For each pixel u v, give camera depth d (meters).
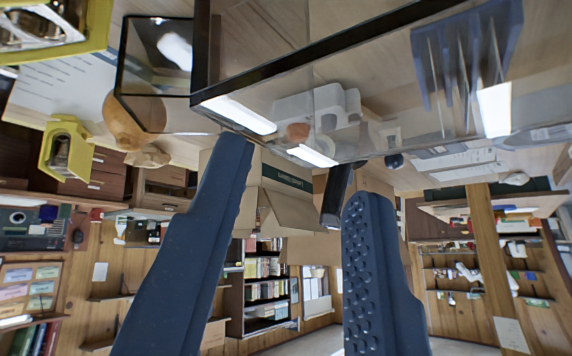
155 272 0.061
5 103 0.353
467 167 0.724
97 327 2.574
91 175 2.070
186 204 2.755
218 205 0.075
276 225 0.696
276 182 0.535
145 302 0.056
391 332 0.074
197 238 0.068
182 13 0.263
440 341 4.536
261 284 4.034
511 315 1.828
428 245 5.047
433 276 4.941
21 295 2.226
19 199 1.783
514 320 1.818
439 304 4.821
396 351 0.072
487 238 1.952
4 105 0.357
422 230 4.678
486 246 1.947
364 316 0.082
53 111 0.432
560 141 0.446
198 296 0.061
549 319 4.163
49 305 2.335
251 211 0.484
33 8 0.163
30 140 2.419
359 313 0.083
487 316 4.465
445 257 4.897
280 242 4.328
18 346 2.088
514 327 1.814
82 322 2.495
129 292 2.827
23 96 0.393
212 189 0.078
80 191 2.000
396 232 0.097
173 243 0.065
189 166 0.696
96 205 2.064
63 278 2.438
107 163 2.168
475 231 1.995
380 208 0.100
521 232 4.152
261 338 4.124
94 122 0.467
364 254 0.092
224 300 3.671
